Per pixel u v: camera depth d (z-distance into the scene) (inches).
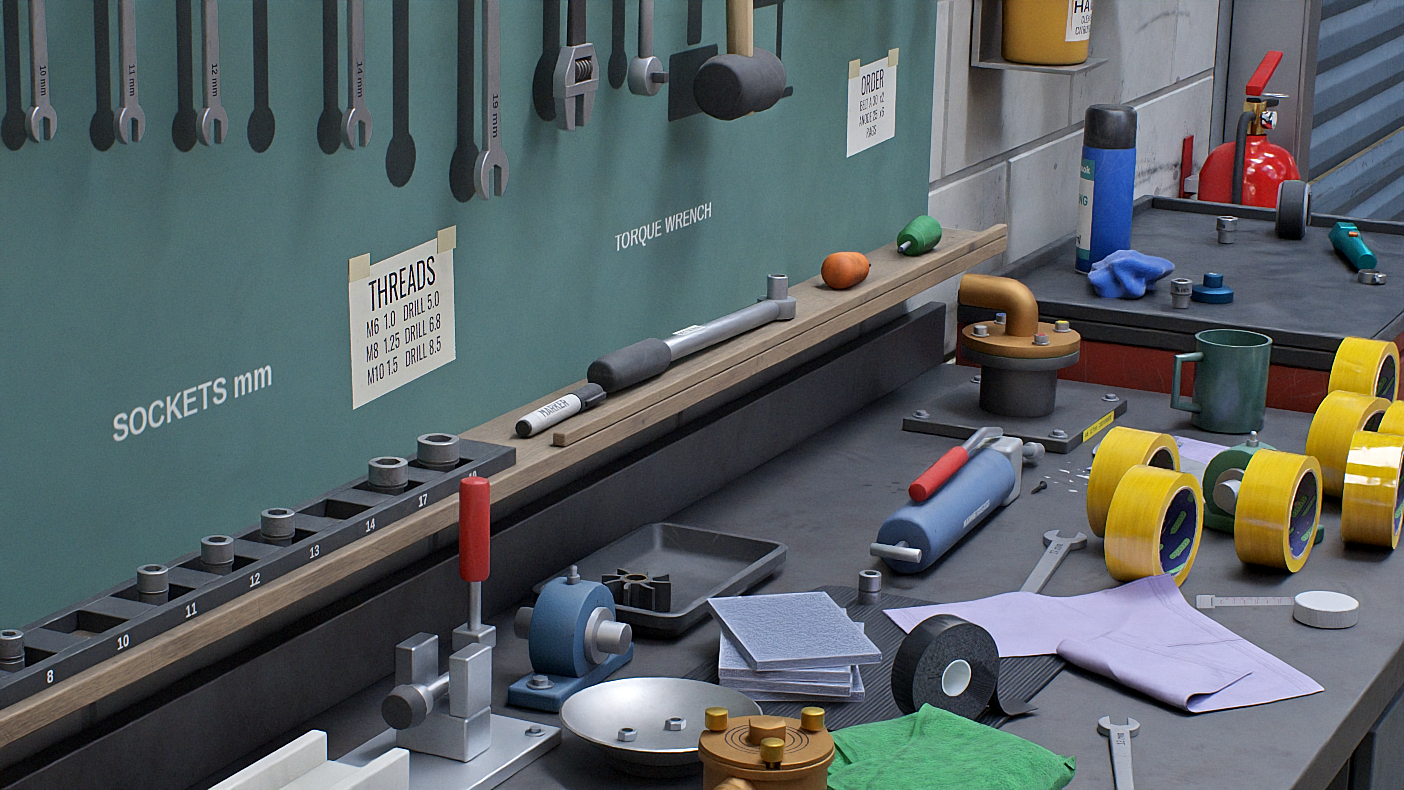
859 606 93.46
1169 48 157.95
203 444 77.38
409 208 85.45
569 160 94.23
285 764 74.29
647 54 95.64
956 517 98.79
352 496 81.10
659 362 96.86
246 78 76.90
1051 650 89.42
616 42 96.13
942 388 122.56
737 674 84.58
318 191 80.84
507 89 89.85
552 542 95.12
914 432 115.43
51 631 69.39
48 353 70.78
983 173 133.28
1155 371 124.24
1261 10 167.78
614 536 99.31
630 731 80.49
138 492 74.98
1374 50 192.21
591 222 96.24
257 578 74.60
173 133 74.25
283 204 79.32
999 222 136.21
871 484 107.97
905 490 107.30
